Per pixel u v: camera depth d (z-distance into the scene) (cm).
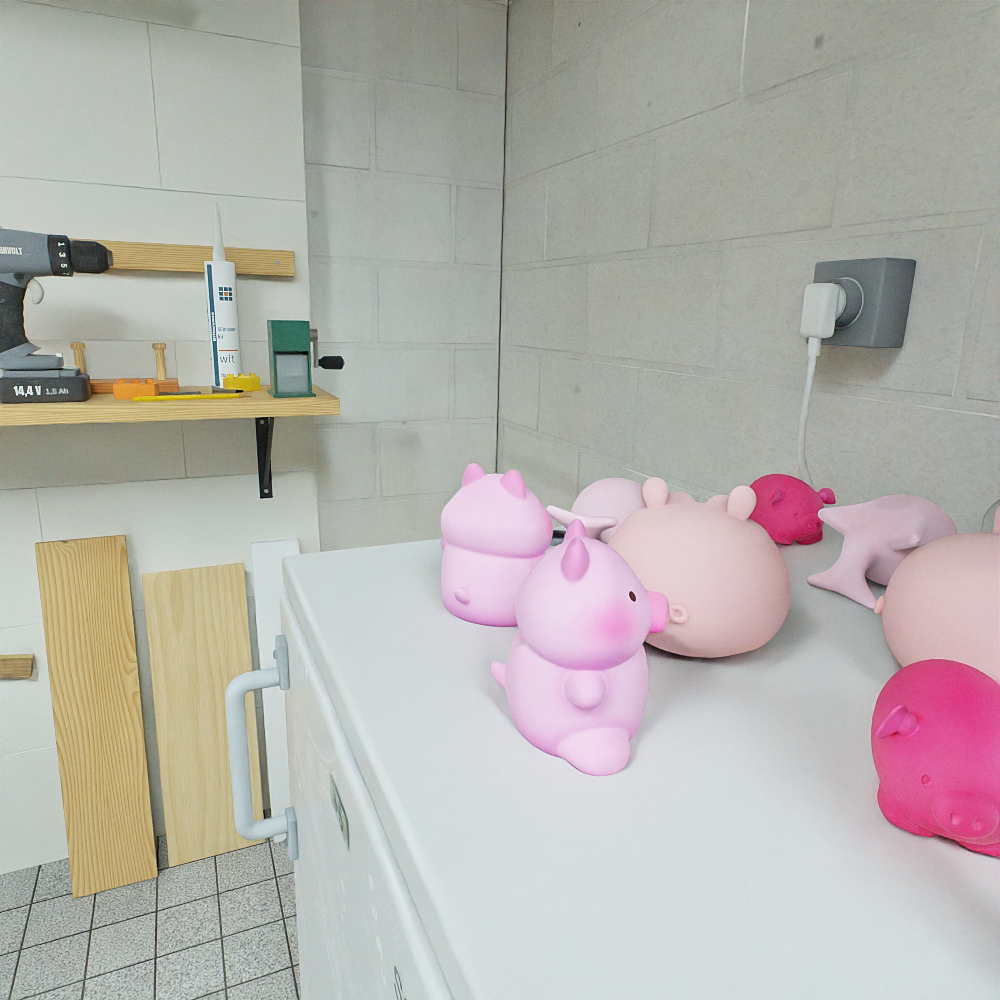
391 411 151.5
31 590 126.3
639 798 32.3
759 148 85.6
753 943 24.9
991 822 26.9
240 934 124.0
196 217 123.0
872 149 72.1
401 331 148.4
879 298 67.8
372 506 154.8
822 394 80.1
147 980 115.2
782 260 83.7
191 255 122.1
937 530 55.0
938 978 23.8
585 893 26.9
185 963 118.3
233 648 139.7
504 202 150.2
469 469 50.4
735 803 32.1
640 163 106.9
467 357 155.7
